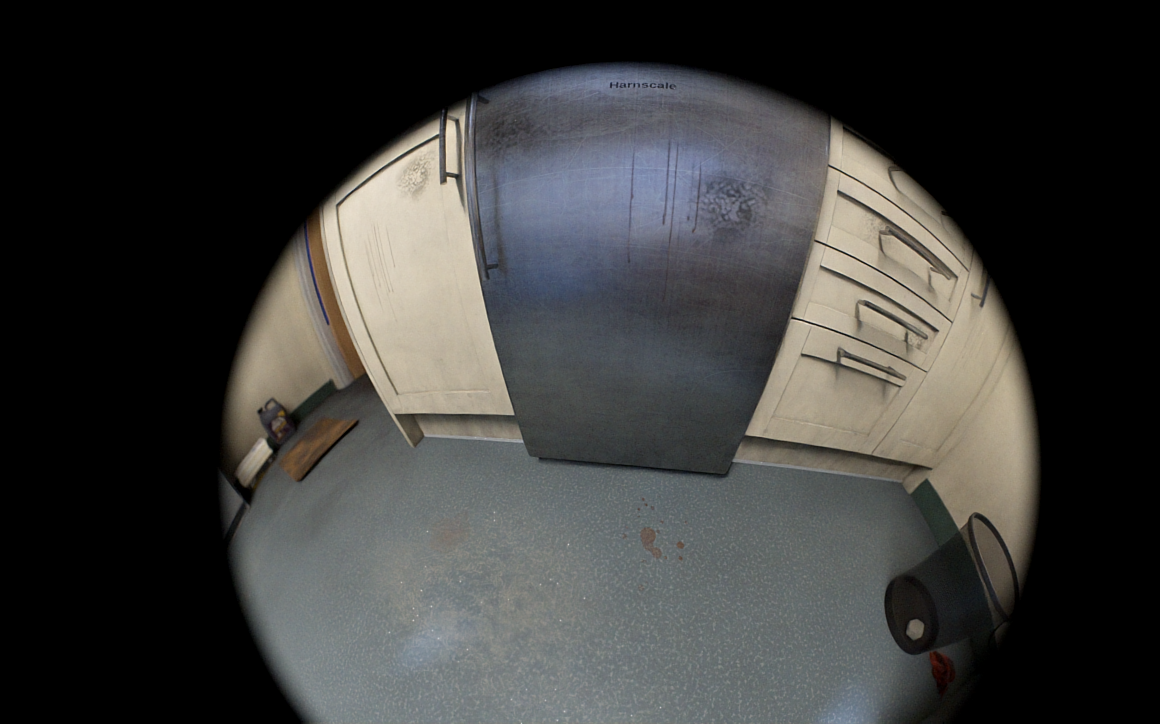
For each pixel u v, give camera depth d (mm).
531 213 244
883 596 407
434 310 388
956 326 228
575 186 217
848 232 219
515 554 488
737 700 309
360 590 372
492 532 520
